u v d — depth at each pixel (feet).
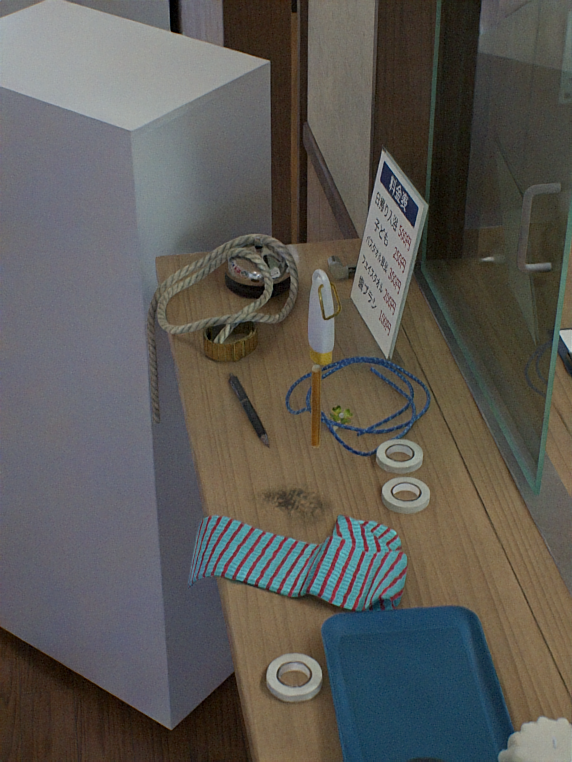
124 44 6.542
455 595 4.298
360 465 4.818
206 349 5.342
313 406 4.796
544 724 3.506
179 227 6.257
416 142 5.622
